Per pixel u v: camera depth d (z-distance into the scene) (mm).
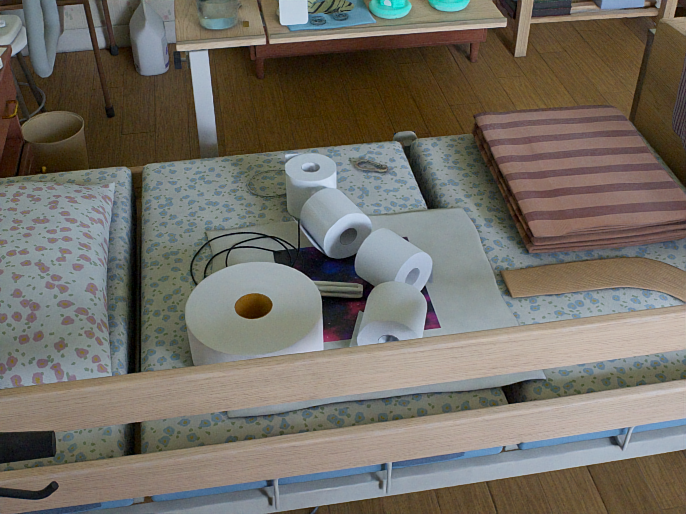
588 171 1896
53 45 1284
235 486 1501
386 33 2130
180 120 3255
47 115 2795
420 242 1824
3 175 2384
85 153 2786
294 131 3194
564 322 1303
